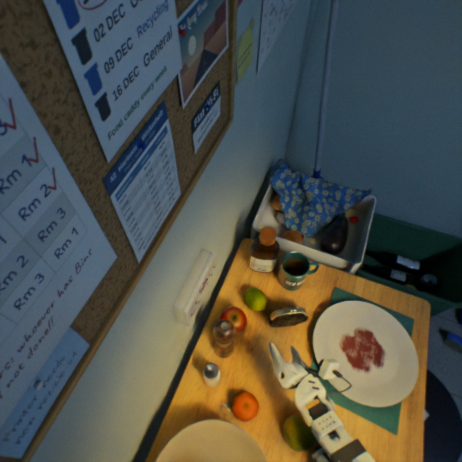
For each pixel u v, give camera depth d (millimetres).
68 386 414
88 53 278
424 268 1984
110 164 354
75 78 273
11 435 353
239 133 819
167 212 528
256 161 1128
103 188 356
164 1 353
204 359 987
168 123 440
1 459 355
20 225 268
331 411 740
